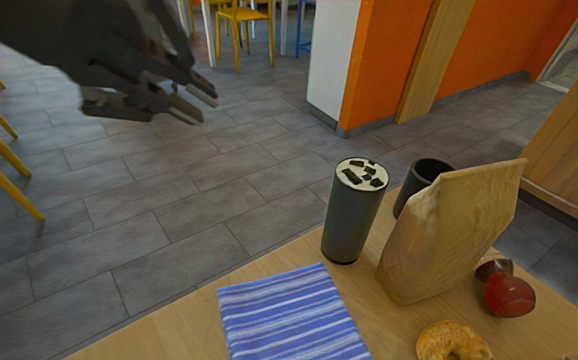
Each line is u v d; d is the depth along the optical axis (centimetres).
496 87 334.8
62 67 23.7
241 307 40.1
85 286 135.3
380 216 55.8
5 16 18.4
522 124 278.3
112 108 27.5
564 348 41.2
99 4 21.1
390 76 221.7
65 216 161.8
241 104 262.1
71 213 163.5
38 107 232.4
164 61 25.4
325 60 220.7
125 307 130.1
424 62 226.0
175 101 29.8
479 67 293.1
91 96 26.8
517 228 183.3
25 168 176.4
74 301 130.2
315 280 44.0
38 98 241.2
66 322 123.9
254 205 178.7
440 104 292.1
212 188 185.9
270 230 166.4
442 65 242.8
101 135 214.7
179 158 203.7
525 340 41.5
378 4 174.5
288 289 42.7
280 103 268.9
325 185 196.3
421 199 33.0
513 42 302.2
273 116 252.1
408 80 234.8
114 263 144.5
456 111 286.5
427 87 250.1
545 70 345.4
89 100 26.9
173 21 23.1
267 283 42.9
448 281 41.3
